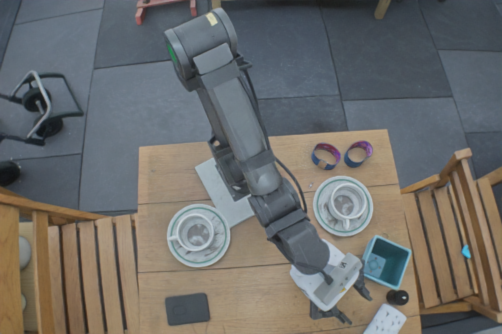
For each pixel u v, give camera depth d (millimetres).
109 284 980
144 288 725
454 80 1766
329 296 517
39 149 1636
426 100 1719
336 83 1749
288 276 734
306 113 1690
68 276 985
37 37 1886
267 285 728
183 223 724
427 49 1834
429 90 1741
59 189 1565
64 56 1829
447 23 1909
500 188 1554
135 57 1812
